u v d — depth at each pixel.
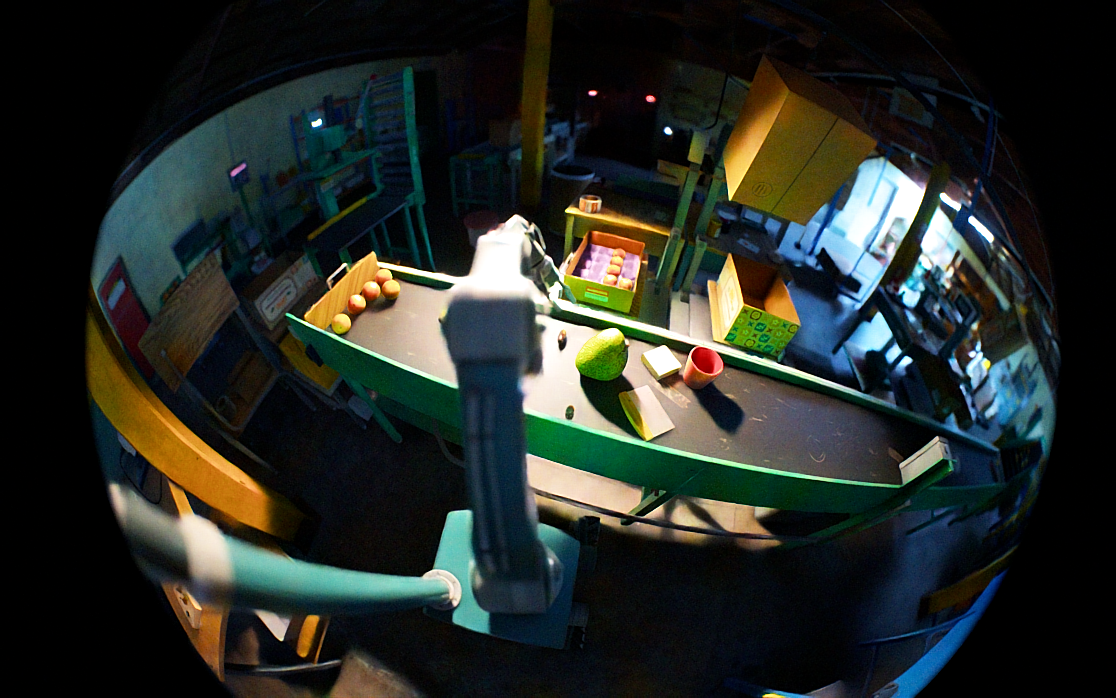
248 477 0.719
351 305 0.916
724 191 1.210
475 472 0.283
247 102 1.252
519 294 0.283
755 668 0.707
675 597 1.050
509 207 3.417
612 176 4.613
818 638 0.725
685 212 1.340
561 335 0.946
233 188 1.682
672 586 1.089
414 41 3.089
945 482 0.556
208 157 1.112
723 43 3.259
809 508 0.727
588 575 1.126
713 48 3.353
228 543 0.067
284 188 2.392
